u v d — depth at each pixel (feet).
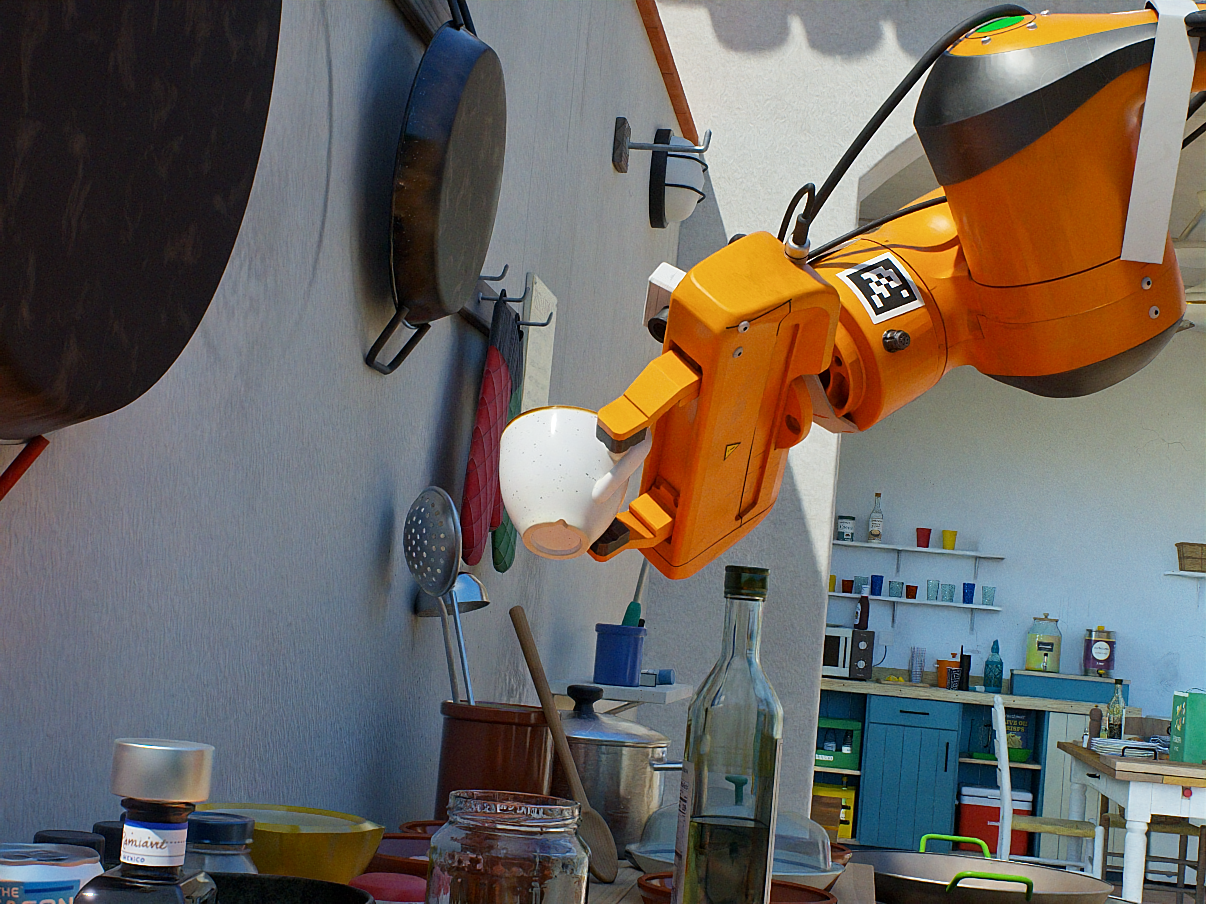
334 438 5.981
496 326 7.510
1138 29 3.014
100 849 3.607
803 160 15.110
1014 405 36.303
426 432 7.194
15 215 3.092
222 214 4.008
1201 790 21.912
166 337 3.797
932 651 36.077
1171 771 21.772
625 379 12.661
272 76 4.193
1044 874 9.497
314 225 5.599
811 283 2.999
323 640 6.037
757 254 3.019
